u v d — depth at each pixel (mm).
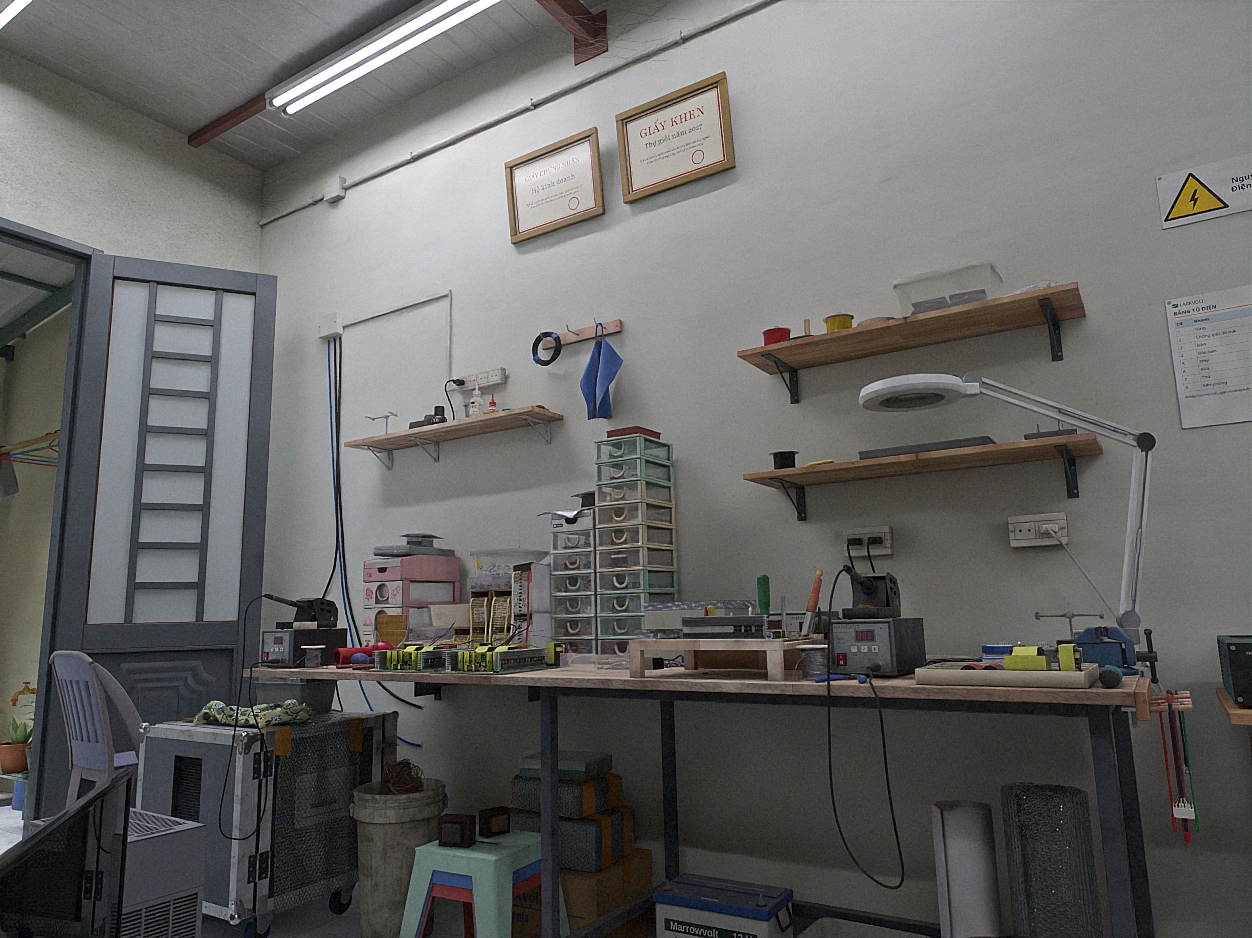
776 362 2255
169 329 3288
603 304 2750
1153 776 1780
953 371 2112
